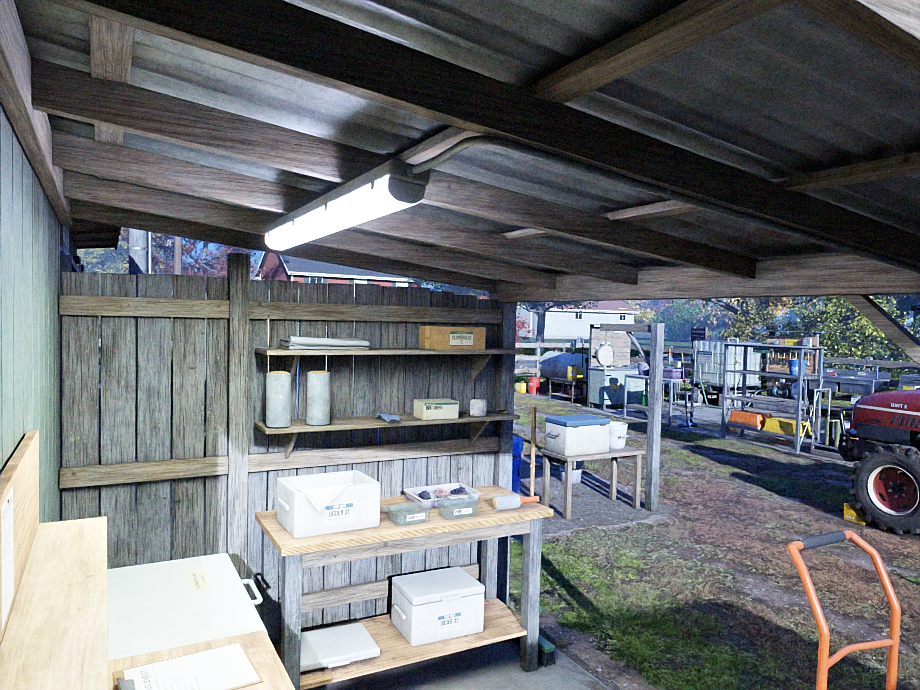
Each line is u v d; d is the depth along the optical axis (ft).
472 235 8.149
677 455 29.993
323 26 3.266
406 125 5.171
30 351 5.782
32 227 5.914
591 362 46.081
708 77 3.671
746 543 17.958
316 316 10.938
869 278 6.594
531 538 11.068
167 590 7.618
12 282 4.644
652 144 4.324
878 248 5.576
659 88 3.861
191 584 7.798
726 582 15.285
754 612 13.704
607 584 15.007
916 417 19.996
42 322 6.903
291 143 5.136
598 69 3.419
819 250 7.417
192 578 7.976
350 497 9.660
